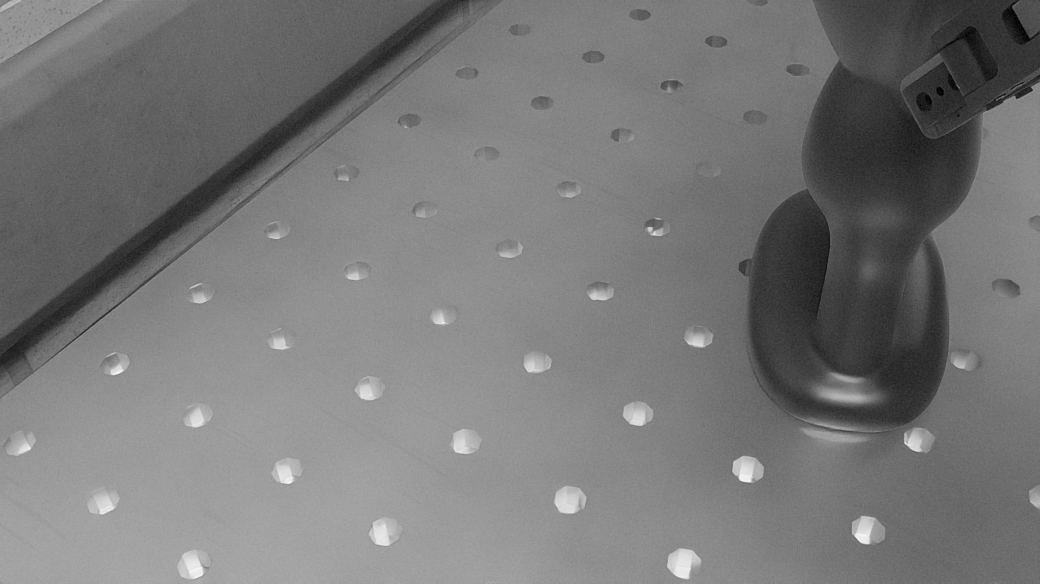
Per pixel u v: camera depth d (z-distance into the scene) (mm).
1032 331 512
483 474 465
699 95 635
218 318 527
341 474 467
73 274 591
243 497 460
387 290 537
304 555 441
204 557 447
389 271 546
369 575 435
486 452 473
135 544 446
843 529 444
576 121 621
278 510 455
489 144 609
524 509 453
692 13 690
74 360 511
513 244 561
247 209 578
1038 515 447
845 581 429
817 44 666
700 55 660
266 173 735
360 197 582
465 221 568
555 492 459
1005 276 535
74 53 543
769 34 673
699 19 686
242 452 475
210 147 640
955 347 506
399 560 439
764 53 661
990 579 428
